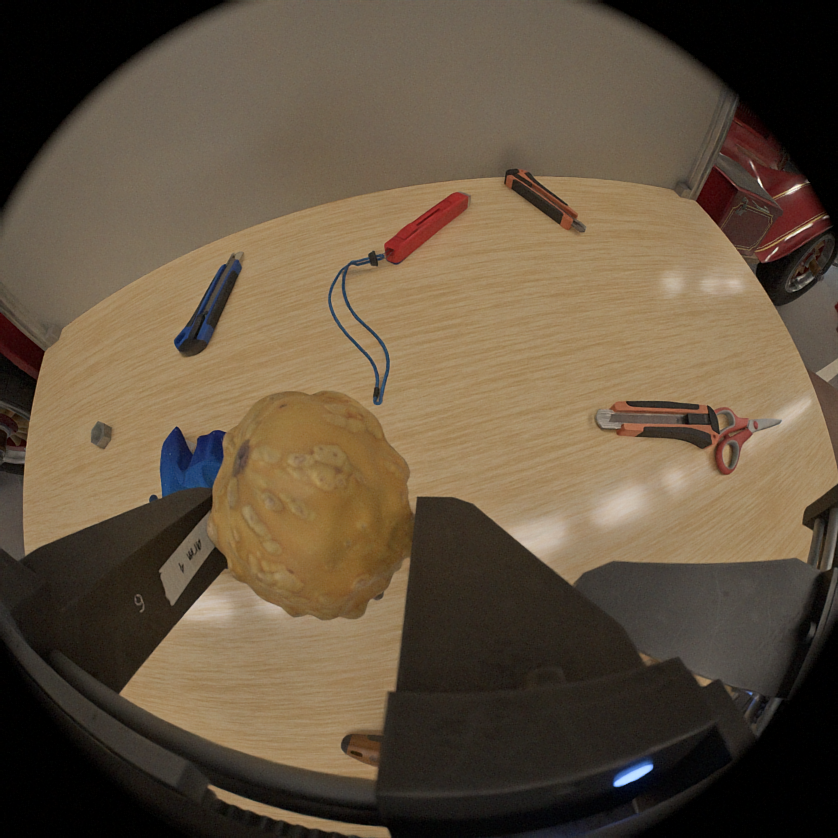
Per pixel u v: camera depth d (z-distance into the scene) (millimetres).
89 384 381
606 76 273
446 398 347
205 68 191
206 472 304
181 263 445
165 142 264
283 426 80
